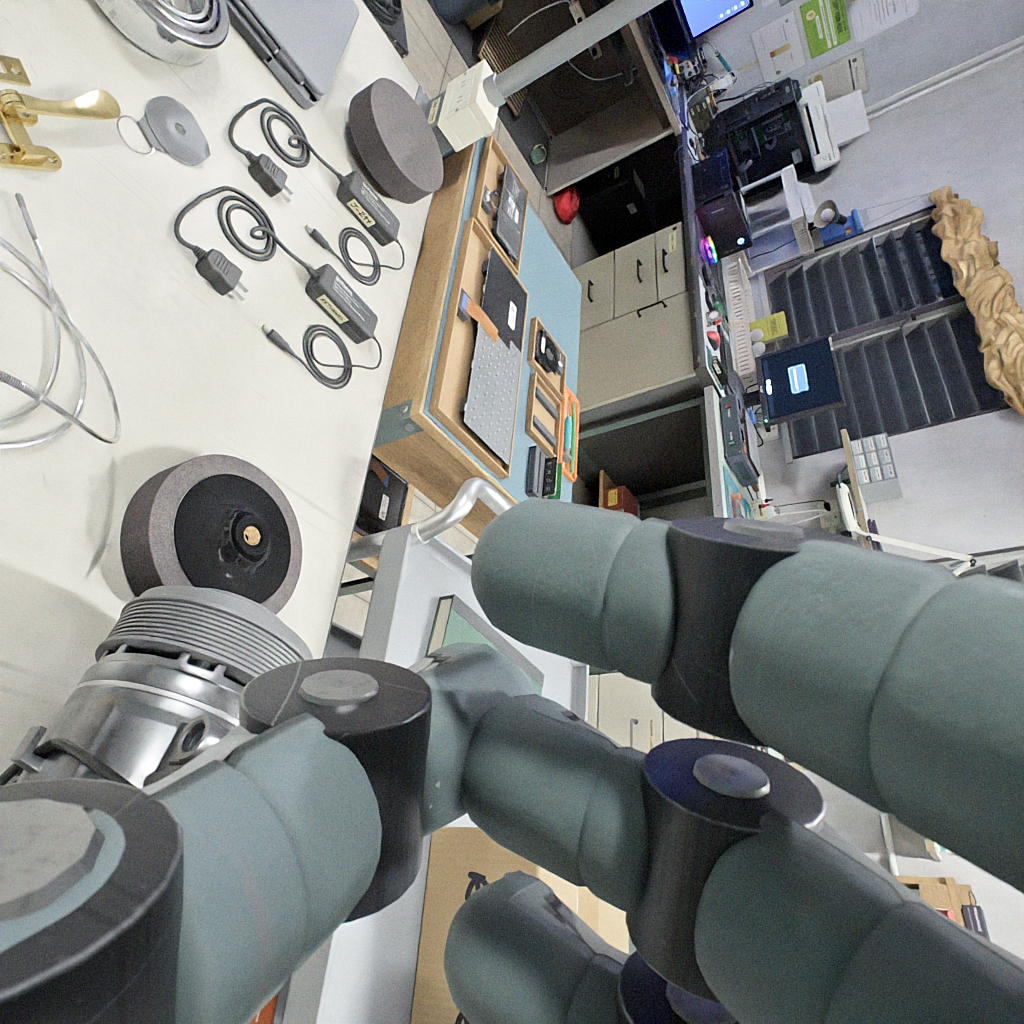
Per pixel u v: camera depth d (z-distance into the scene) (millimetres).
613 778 54
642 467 3074
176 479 543
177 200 654
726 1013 54
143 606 433
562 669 1017
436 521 736
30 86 554
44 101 537
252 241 726
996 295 2678
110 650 431
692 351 2595
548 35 3446
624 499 2886
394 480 1314
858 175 3528
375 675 64
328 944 549
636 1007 55
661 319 2772
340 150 894
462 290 956
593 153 3568
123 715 382
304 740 51
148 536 514
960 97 3412
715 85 3457
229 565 559
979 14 3268
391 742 55
